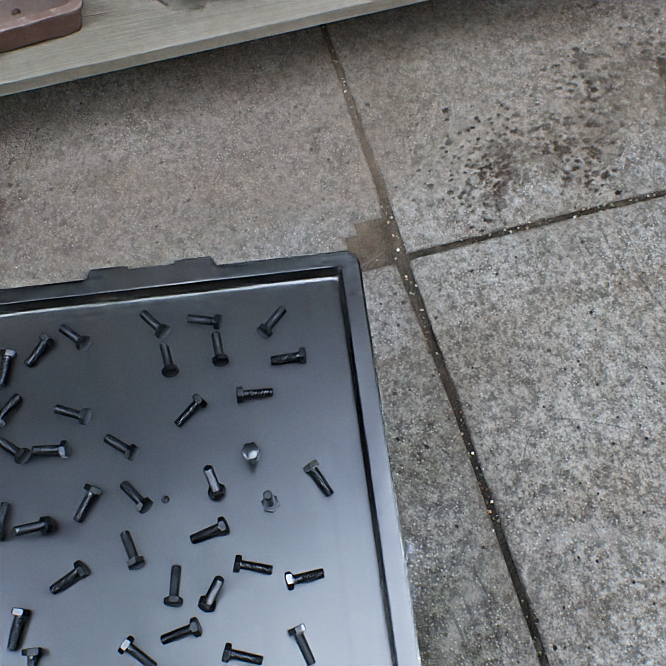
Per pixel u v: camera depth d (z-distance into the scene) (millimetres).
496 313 1142
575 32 1310
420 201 1207
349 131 1251
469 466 1067
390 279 1162
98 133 1257
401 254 1180
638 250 1173
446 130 1249
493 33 1312
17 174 1233
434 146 1239
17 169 1236
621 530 1035
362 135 1252
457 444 1077
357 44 1308
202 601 743
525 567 1021
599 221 1190
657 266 1163
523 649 987
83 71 1097
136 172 1231
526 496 1052
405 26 1320
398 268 1172
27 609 746
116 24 1112
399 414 1093
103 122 1264
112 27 1110
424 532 1038
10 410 813
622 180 1214
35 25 1067
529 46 1302
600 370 1110
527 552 1028
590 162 1225
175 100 1276
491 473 1063
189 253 1182
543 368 1112
